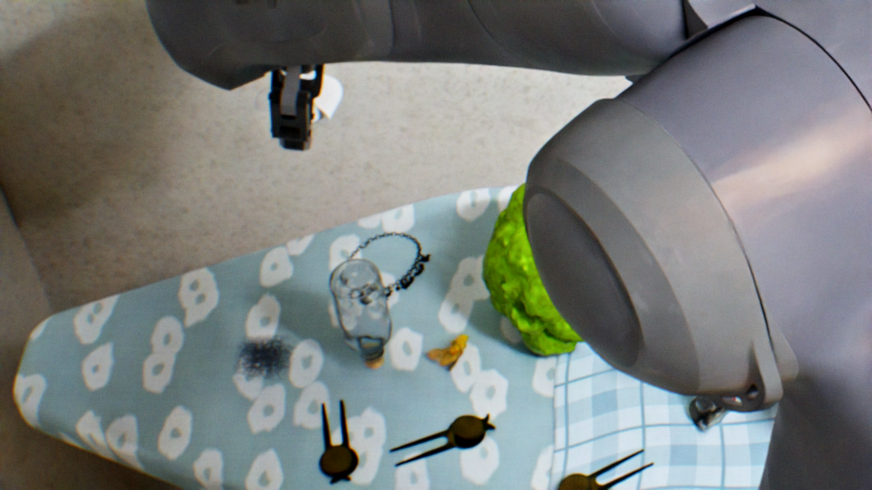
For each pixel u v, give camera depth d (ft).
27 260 5.011
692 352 1.811
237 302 4.348
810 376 1.931
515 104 4.774
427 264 4.486
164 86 4.623
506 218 4.138
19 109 4.633
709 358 1.822
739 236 1.799
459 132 4.827
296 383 4.153
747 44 1.919
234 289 4.382
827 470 1.994
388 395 4.141
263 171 4.868
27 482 4.883
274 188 4.917
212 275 4.415
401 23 2.321
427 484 3.942
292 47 2.482
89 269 5.090
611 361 1.918
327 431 4.037
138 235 5.006
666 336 1.797
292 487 3.910
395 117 4.770
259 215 4.987
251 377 4.159
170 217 4.965
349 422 4.070
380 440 4.034
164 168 4.830
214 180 4.877
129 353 4.192
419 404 4.125
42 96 4.608
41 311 5.108
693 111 1.842
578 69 2.174
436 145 4.854
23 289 4.964
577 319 1.853
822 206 1.840
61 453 5.199
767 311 1.828
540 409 4.133
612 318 1.809
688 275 1.770
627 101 1.888
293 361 4.207
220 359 4.197
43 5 4.397
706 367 1.830
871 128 1.876
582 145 1.825
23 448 4.873
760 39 1.923
